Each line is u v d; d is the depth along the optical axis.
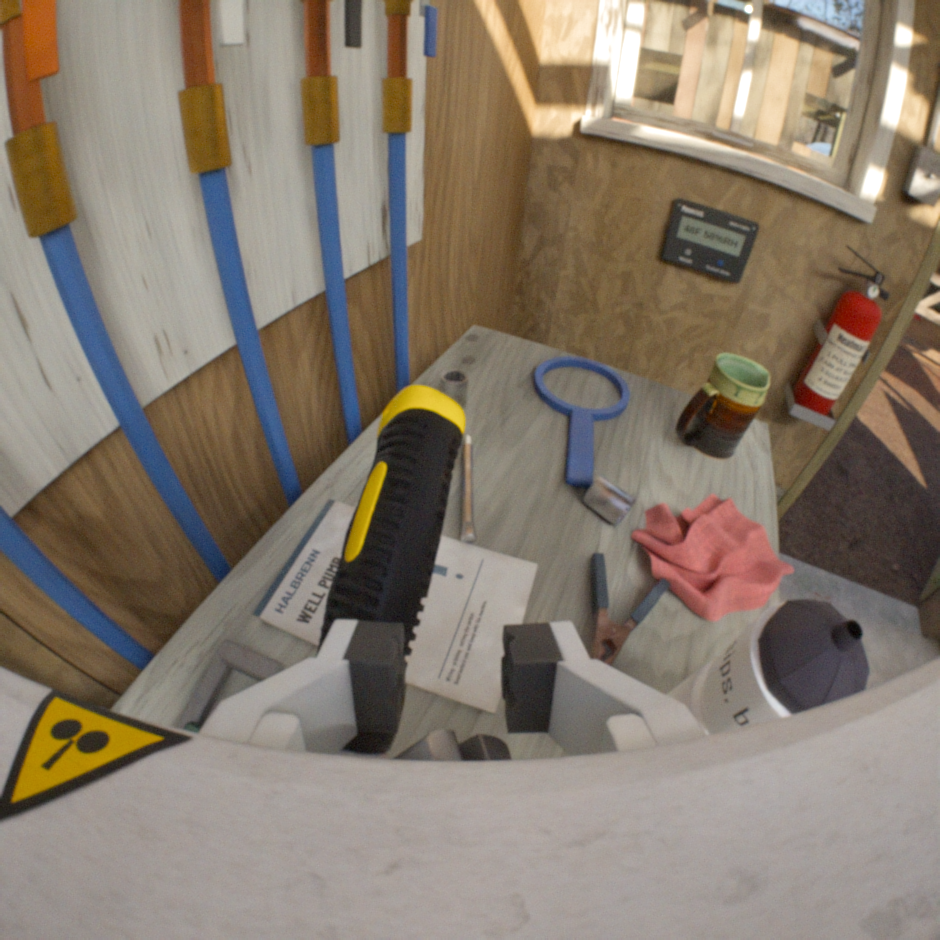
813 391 0.839
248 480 0.499
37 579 0.215
